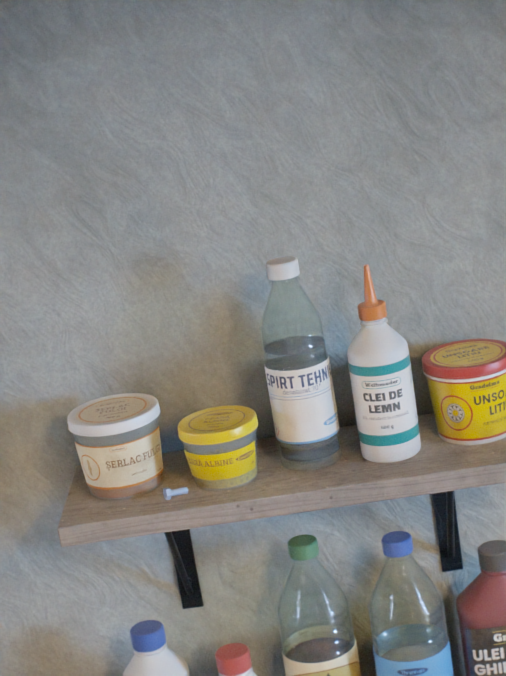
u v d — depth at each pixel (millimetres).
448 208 1553
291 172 1541
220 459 1483
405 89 1516
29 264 1569
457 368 1484
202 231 1559
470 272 1574
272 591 1685
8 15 1492
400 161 1538
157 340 1595
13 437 1627
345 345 1598
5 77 1510
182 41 1501
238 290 1579
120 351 1598
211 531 1662
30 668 1712
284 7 1491
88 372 1605
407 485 1463
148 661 1599
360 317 1479
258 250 1566
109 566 1674
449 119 1525
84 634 1700
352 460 1525
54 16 1492
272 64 1508
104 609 1690
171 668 1602
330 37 1500
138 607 1690
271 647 1706
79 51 1503
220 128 1527
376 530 1663
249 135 1529
